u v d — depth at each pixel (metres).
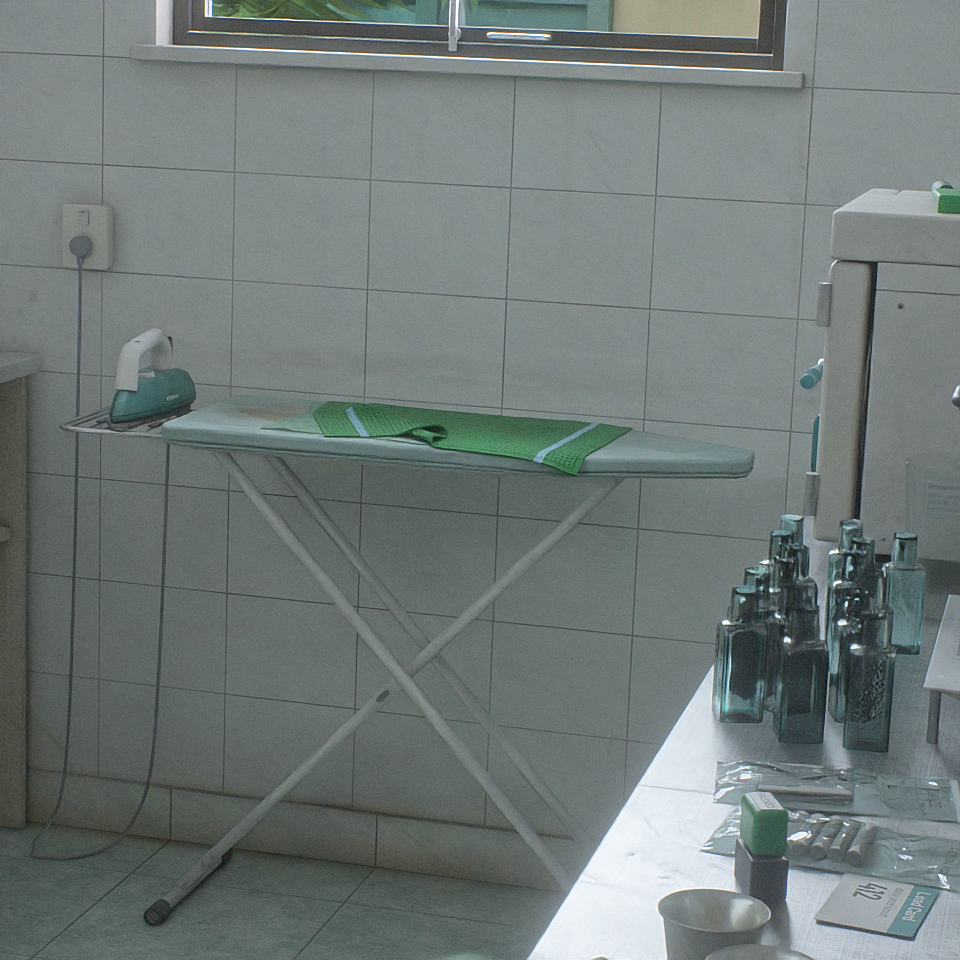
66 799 4.320
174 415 3.906
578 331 3.917
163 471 4.161
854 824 1.771
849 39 3.717
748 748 1.992
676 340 3.876
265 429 3.691
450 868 4.143
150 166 4.065
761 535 3.898
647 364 3.897
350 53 3.902
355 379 4.036
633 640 3.988
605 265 3.885
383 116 3.939
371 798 4.168
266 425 3.704
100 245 4.081
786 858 1.641
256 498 3.768
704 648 3.958
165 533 4.108
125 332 4.133
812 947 1.559
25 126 4.113
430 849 4.147
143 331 4.123
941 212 2.665
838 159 3.755
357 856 4.186
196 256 4.072
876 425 2.675
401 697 4.119
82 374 4.170
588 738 4.041
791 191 3.783
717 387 3.872
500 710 4.074
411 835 4.152
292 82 3.970
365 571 3.924
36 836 4.239
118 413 3.766
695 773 1.919
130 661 4.245
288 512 4.112
